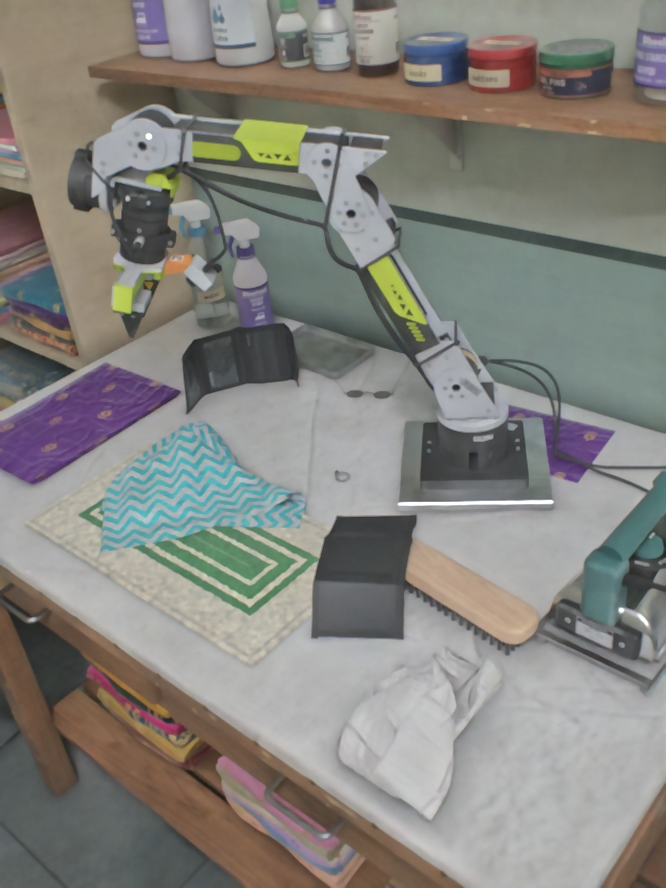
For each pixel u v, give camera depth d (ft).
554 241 4.187
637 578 2.896
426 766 2.713
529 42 3.449
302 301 5.548
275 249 5.479
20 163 5.010
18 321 5.915
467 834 2.690
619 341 4.219
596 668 3.149
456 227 4.514
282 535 3.893
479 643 3.298
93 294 5.385
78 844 5.822
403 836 2.735
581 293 4.227
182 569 3.777
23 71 4.652
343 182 3.387
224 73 4.257
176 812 5.240
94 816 5.980
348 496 4.094
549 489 3.915
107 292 5.456
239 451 4.482
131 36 5.059
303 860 4.862
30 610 4.446
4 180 5.085
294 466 4.329
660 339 4.075
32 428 4.819
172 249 5.731
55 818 5.997
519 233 4.290
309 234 5.223
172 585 3.702
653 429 4.332
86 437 4.695
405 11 4.115
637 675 3.049
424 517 3.918
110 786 6.159
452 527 3.845
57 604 3.848
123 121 3.562
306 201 5.110
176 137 3.373
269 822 4.907
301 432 4.566
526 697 3.078
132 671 3.906
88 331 5.438
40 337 5.817
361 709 2.849
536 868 2.583
